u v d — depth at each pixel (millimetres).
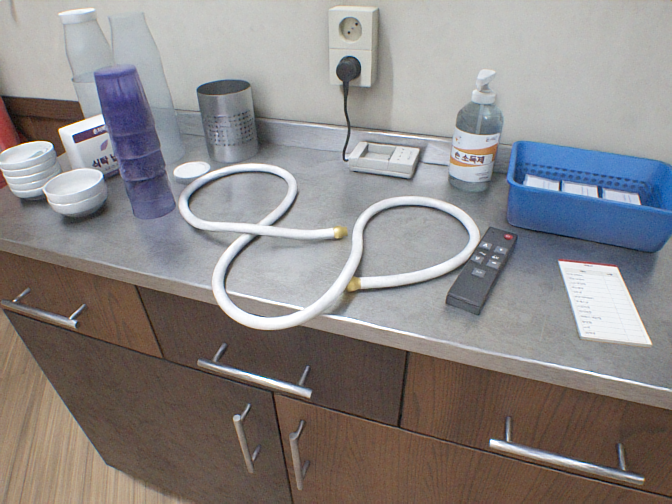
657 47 617
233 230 628
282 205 691
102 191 703
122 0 847
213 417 787
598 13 618
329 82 814
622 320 492
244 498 983
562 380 459
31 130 1151
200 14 815
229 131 811
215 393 731
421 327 500
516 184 606
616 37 628
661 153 698
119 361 782
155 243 641
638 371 442
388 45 743
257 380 582
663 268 572
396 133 819
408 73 759
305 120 876
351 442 682
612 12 612
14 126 1088
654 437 472
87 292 679
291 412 687
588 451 521
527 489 608
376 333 509
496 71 711
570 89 690
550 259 593
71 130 742
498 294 540
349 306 530
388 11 711
